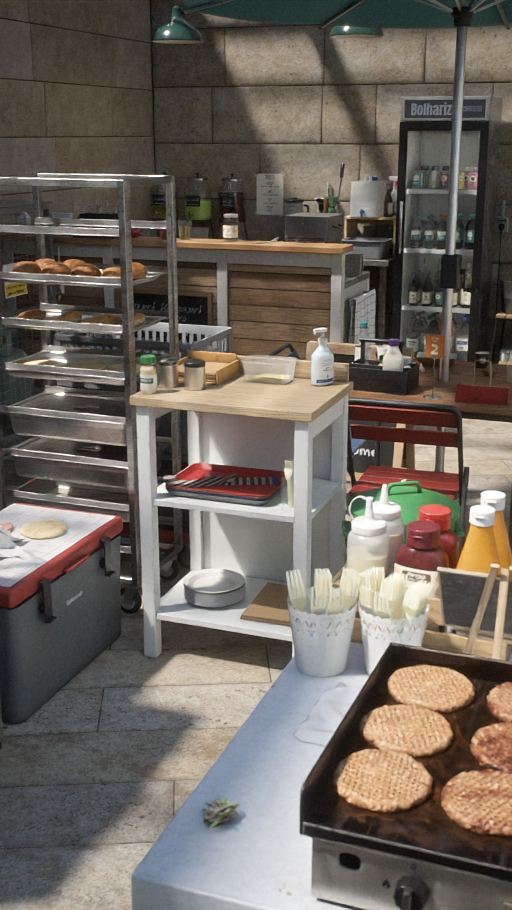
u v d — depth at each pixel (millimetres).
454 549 1929
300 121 7905
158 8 8045
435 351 4022
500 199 7569
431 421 3755
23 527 3557
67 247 6423
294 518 3338
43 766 3039
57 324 3771
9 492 4036
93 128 7466
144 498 3505
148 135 8243
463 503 3831
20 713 3241
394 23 4866
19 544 3449
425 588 1738
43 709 3337
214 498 3475
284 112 7928
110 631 3728
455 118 4058
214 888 1290
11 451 3983
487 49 7338
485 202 7104
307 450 3261
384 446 5026
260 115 7995
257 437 3760
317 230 6038
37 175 4027
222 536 3914
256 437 3761
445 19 4825
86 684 3486
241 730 1628
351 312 6025
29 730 3220
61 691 3443
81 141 7337
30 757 3082
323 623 1786
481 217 7099
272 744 1591
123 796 2902
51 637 3347
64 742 3157
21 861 2646
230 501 3461
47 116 6917
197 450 3829
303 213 6254
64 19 6993
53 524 3583
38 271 3867
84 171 7413
